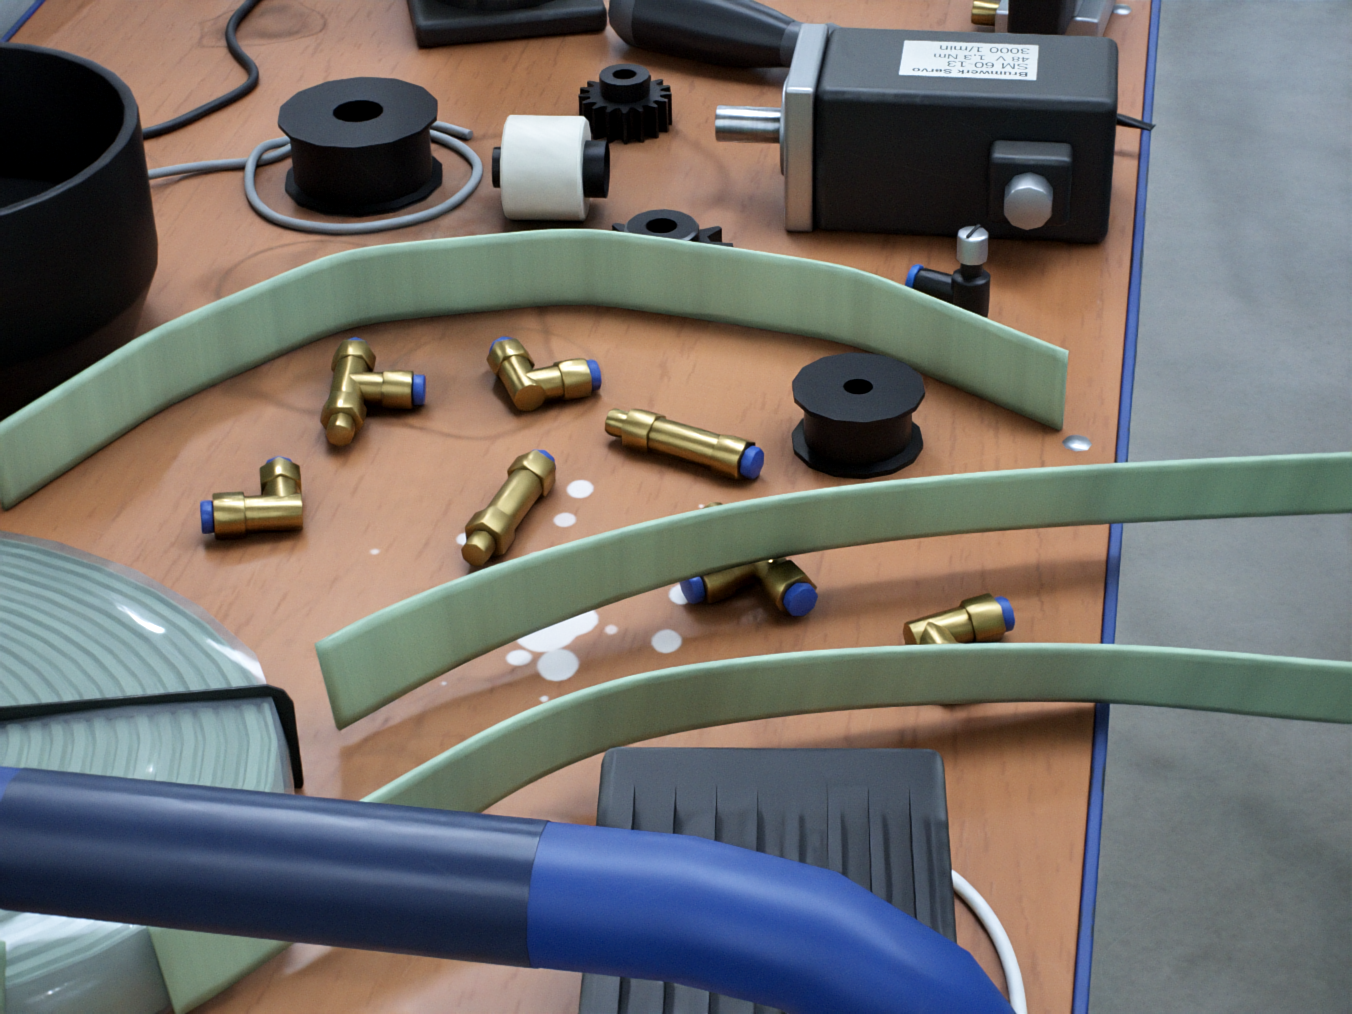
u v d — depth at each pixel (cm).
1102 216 100.3
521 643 81.3
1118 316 96.7
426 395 93.4
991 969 69.4
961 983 47.9
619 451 90.1
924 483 80.6
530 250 96.8
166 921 49.3
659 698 74.1
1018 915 71.1
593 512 87.2
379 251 95.9
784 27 112.4
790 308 95.5
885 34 102.9
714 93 112.8
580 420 91.8
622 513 87.1
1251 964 182.7
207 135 110.6
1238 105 291.6
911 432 89.6
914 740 77.2
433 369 94.8
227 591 84.0
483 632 79.1
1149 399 242.6
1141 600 217.4
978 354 91.4
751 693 75.1
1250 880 189.7
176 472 89.7
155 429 92.0
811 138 100.2
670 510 87.2
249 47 117.7
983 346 91.1
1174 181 277.4
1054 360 89.2
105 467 90.1
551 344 96.1
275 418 92.4
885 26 118.0
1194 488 82.7
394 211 104.6
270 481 87.0
